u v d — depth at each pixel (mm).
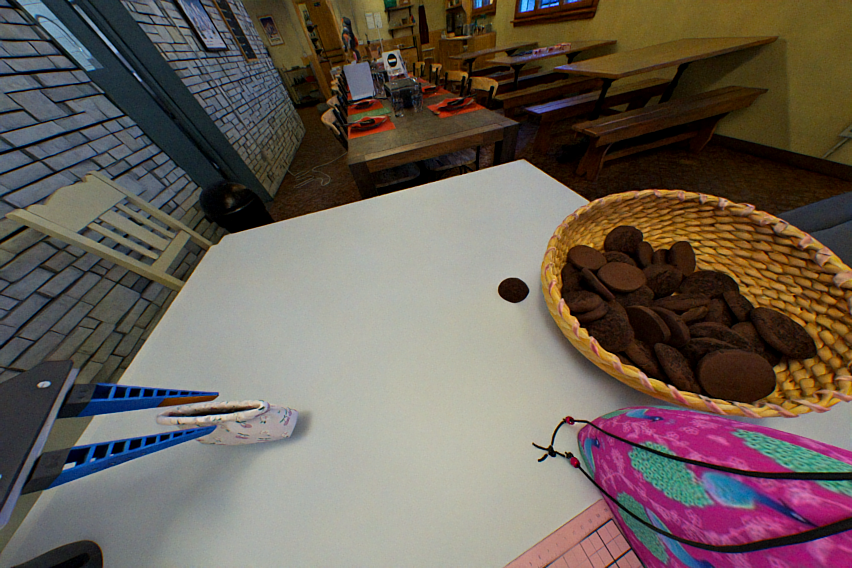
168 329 545
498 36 4758
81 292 941
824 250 280
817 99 1620
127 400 219
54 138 1004
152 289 1190
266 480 323
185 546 288
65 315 876
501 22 4548
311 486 311
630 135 1734
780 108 1774
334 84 2527
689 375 273
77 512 327
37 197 893
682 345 299
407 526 274
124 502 327
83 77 1164
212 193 1439
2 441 157
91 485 347
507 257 555
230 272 665
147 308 1148
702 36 2054
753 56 1825
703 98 1821
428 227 684
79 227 769
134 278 1131
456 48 5716
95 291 979
